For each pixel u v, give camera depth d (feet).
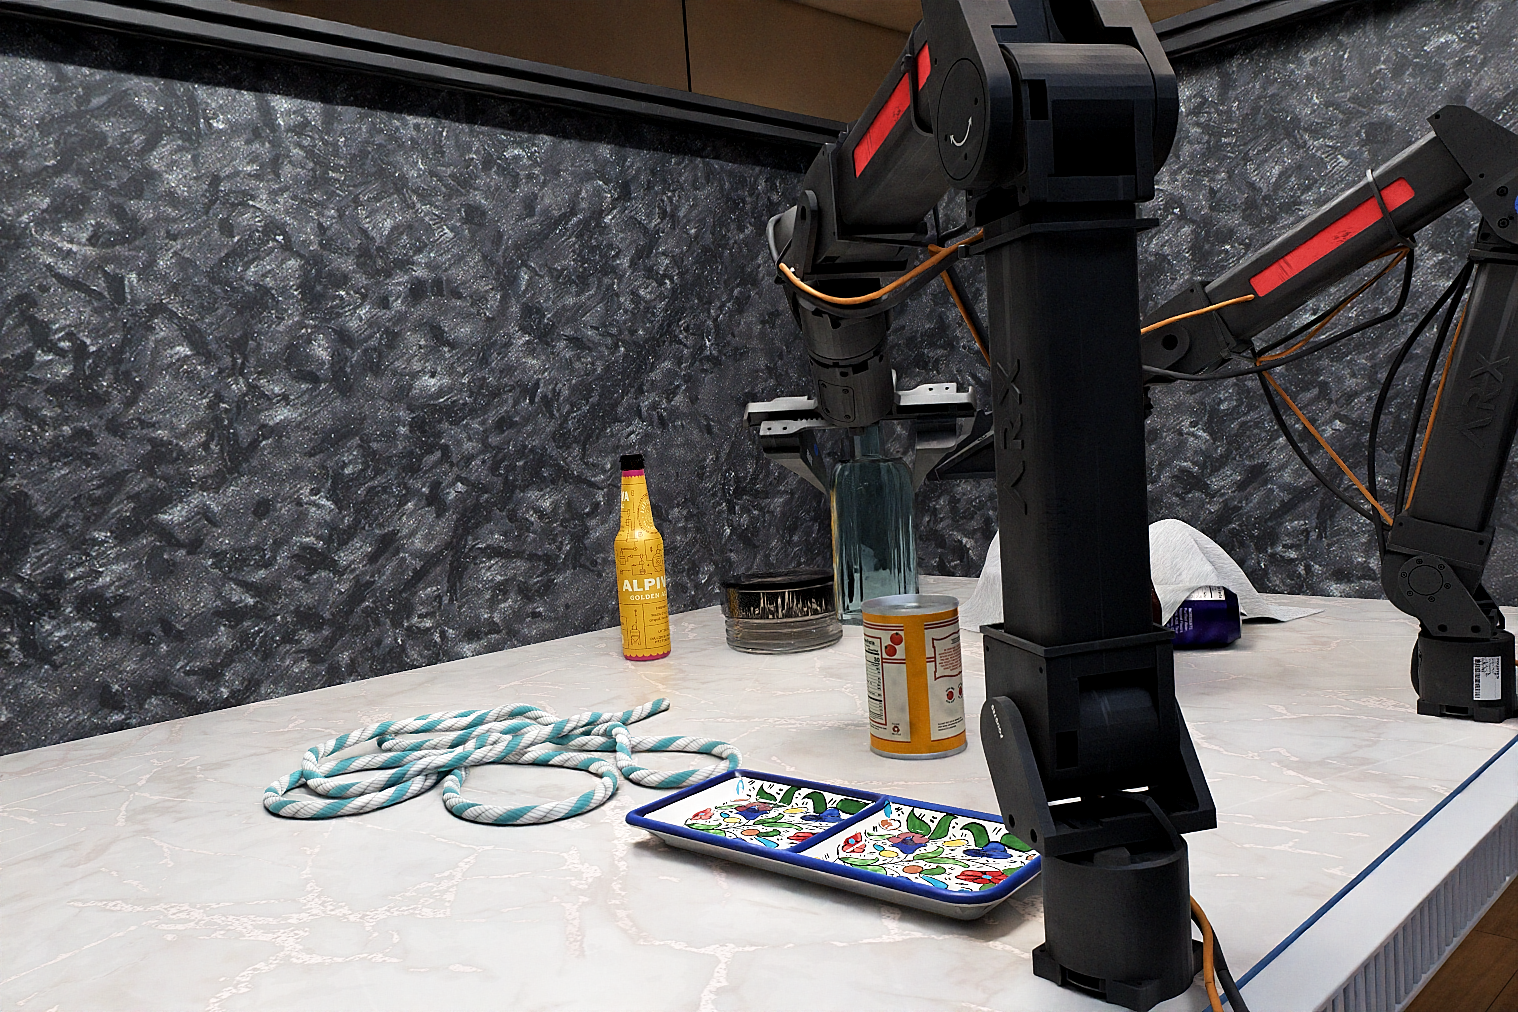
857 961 1.721
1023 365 1.569
